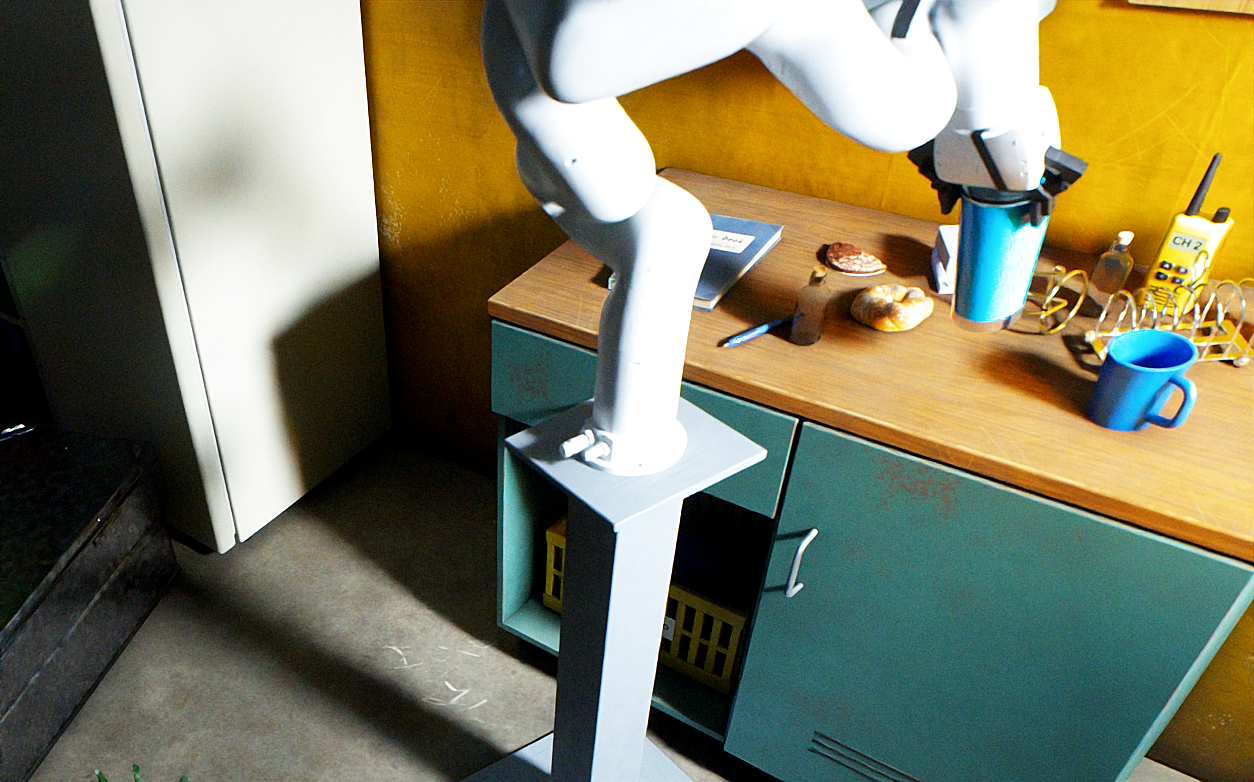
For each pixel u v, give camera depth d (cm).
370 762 222.7
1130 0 133.6
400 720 228.2
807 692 174.9
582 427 142.6
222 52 199.5
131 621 257.6
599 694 165.1
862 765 175.6
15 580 224.8
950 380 142.2
